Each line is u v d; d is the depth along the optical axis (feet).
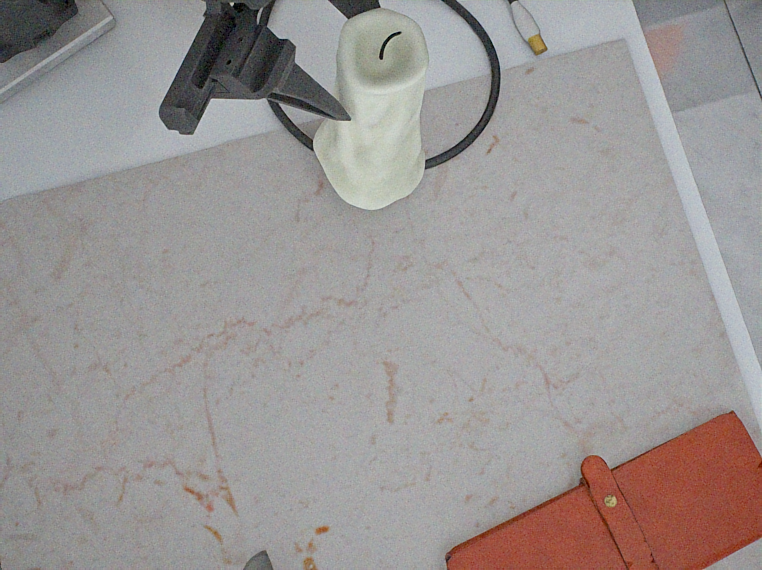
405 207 3.228
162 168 3.276
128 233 3.236
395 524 3.031
